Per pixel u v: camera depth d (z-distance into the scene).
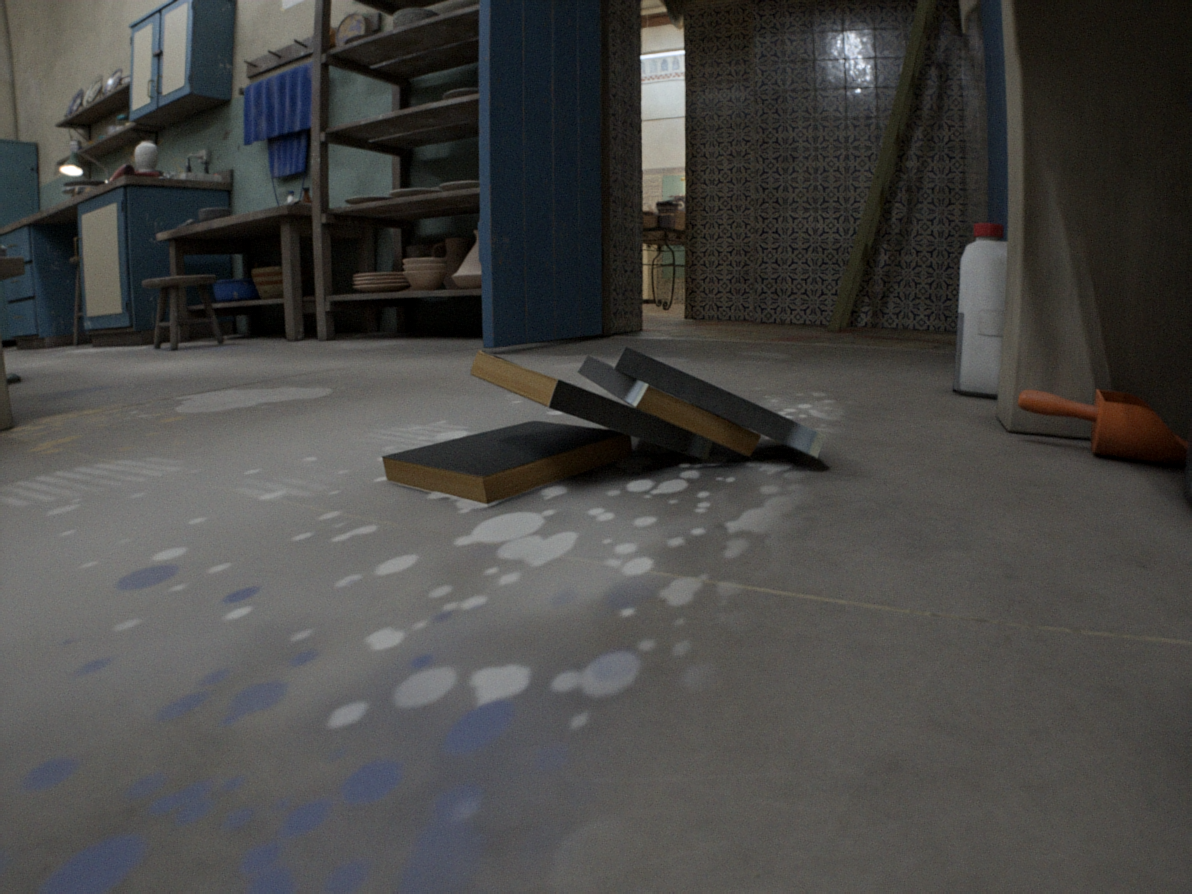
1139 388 0.608
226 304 2.596
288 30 2.694
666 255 9.216
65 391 1.161
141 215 2.617
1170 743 0.176
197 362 1.657
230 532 0.396
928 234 2.905
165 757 0.185
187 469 0.552
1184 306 0.568
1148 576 0.307
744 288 3.589
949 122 2.739
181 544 0.372
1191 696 0.199
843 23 2.828
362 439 0.670
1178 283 0.567
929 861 0.149
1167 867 0.132
